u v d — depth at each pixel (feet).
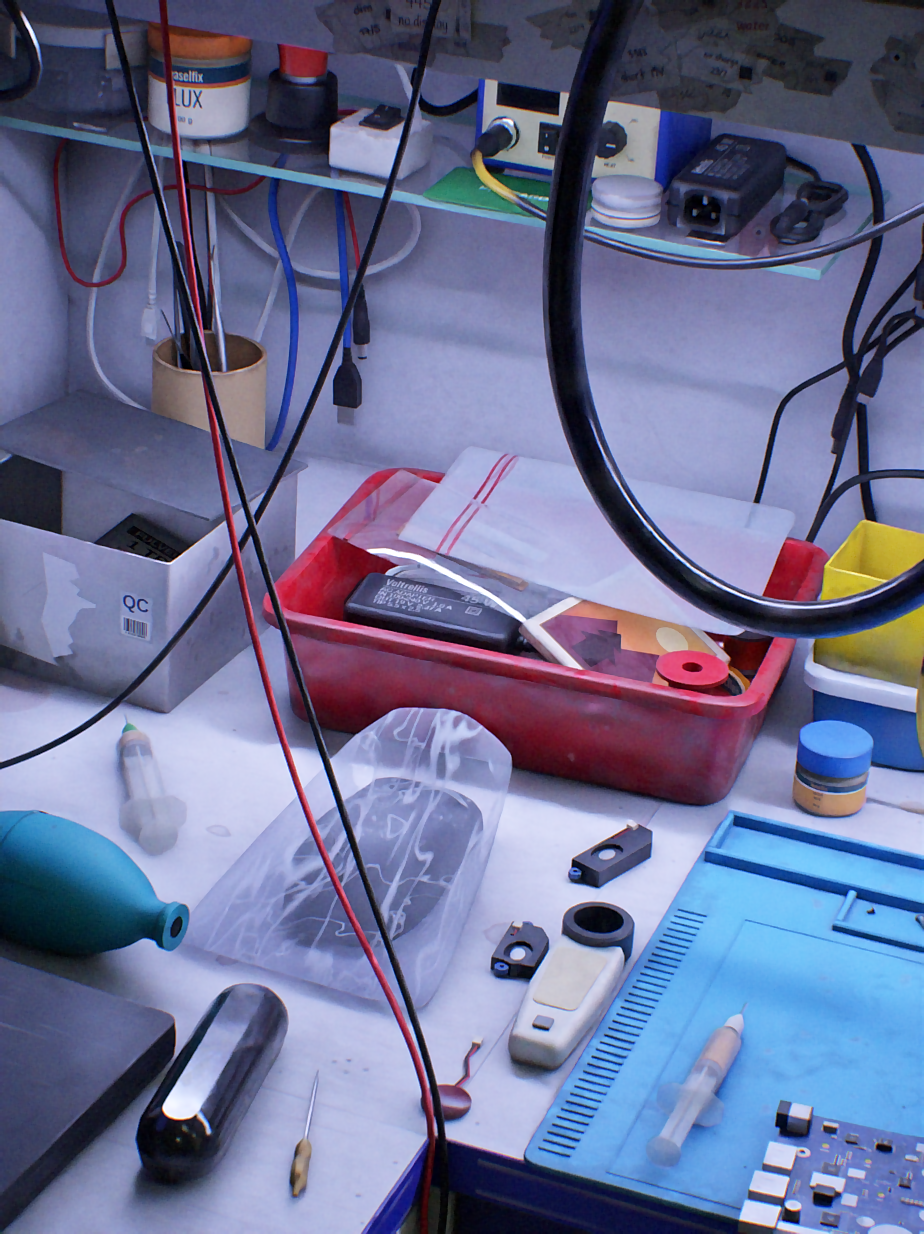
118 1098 4.025
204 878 4.584
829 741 4.835
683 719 4.767
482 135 5.154
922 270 5.256
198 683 5.112
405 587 5.146
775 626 4.376
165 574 4.914
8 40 5.408
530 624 5.004
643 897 4.606
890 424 5.518
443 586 5.333
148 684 5.023
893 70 4.166
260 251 5.871
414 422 5.898
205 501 5.108
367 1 4.423
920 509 5.565
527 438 5.818
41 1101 3.951
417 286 5.772
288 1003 4.301
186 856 4.637
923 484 5.542
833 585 4.901
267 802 4.795
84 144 5.922
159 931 4.276
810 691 5.232
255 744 4.958
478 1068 4.188
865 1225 3.879
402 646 4.838
